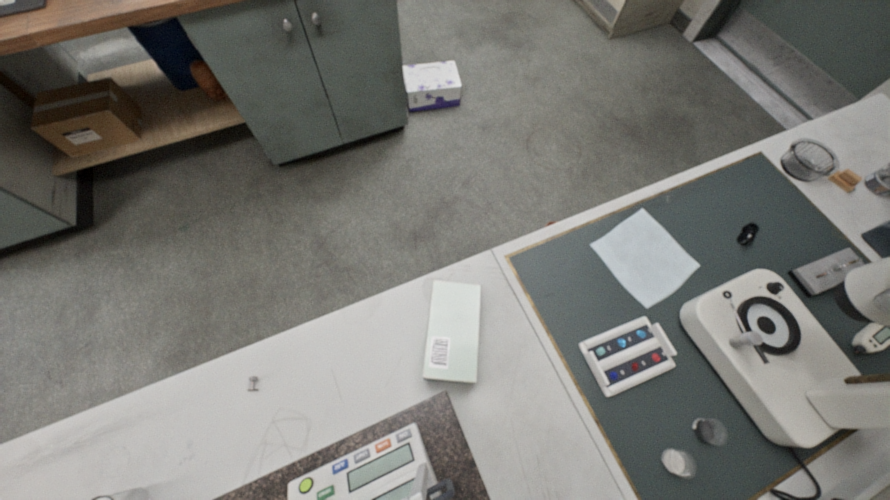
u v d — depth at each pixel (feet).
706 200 2.675
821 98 6.633
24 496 1.779
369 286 5.245
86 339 4.810
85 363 4.677
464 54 7.527
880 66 5.788
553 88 7.150
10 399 4.464
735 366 1.967
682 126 6.795
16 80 5.113
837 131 3.024
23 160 4.718
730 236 2.545
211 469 1.855
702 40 7.933
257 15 3.820
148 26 5.492
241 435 1.927
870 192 2.751
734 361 1.970
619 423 2.000
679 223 2.581
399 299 2.282
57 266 5.252
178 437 1.914
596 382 2.093
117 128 5.104
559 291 2.332
